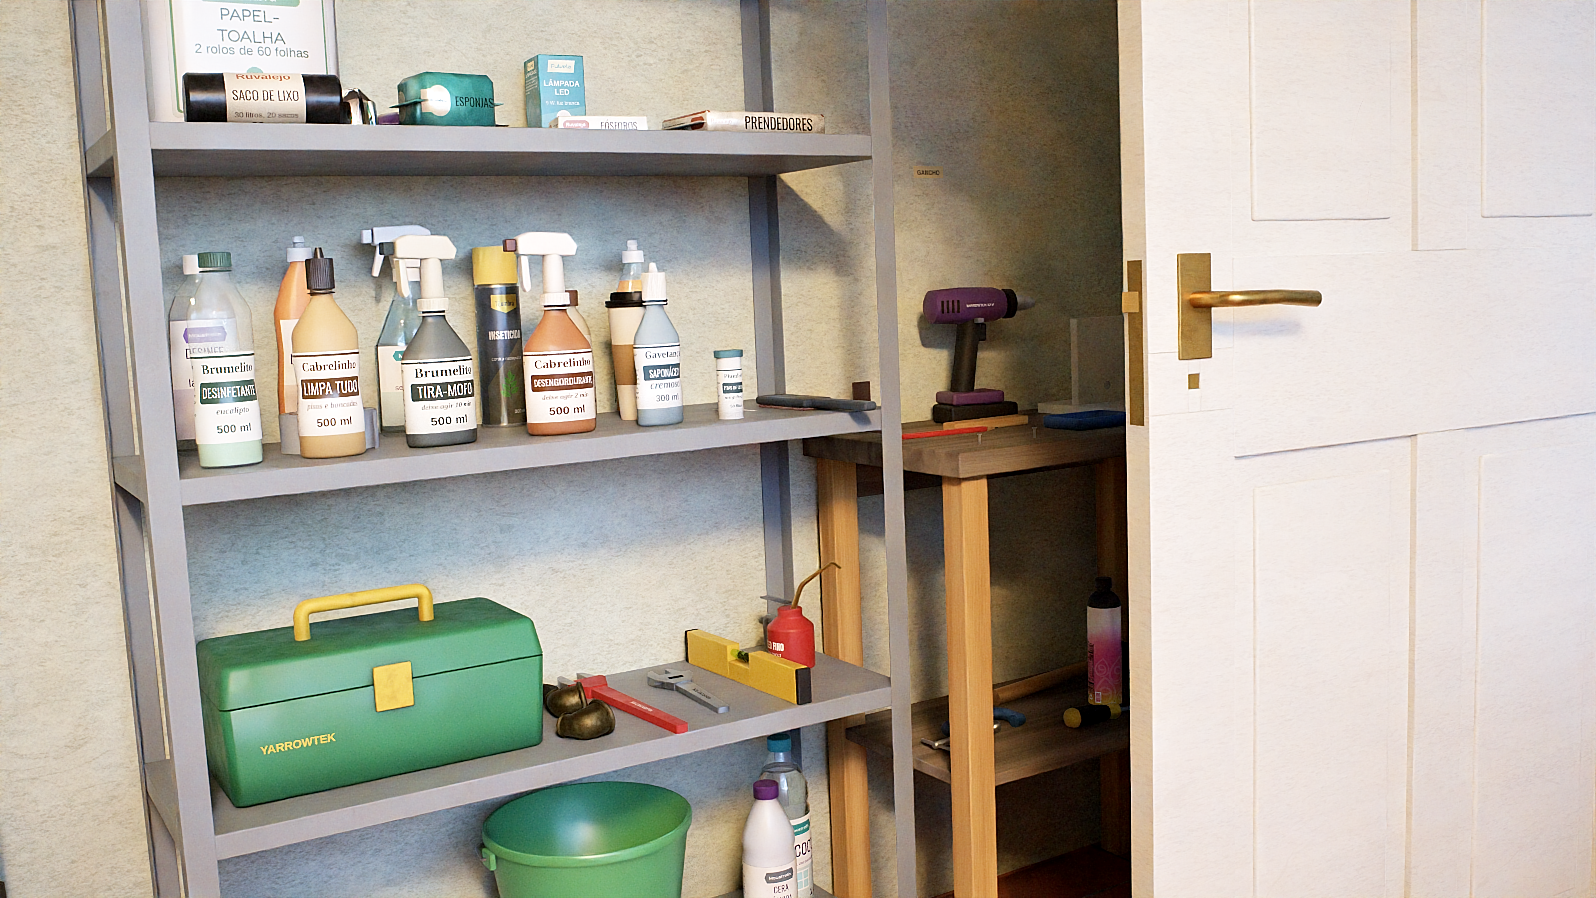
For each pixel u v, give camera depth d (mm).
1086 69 2507
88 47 1663
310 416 1586
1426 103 1533
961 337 2272
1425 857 1636
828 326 2258
